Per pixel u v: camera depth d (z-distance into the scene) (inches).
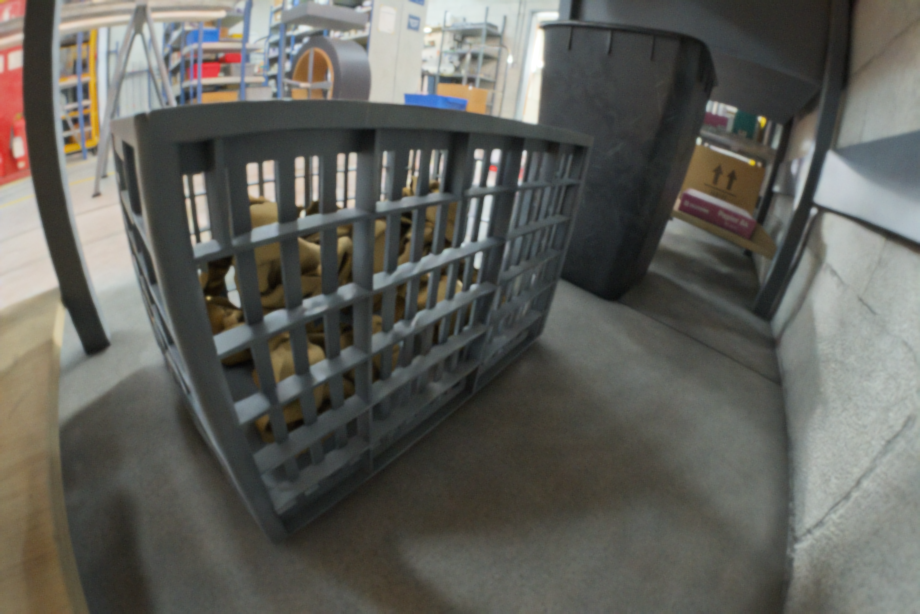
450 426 13.27
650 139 18.02
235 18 114.61
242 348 5.28
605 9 27.48
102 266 20.22
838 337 11.54
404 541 9.13
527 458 12.24
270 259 9.24
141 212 5.63
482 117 7.47
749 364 18.93
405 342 9.76
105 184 43.25
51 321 9.30
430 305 9.92
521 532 9.67
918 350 4.94
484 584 8.17
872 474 5.33
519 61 182.41
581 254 24.41
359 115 5.14
